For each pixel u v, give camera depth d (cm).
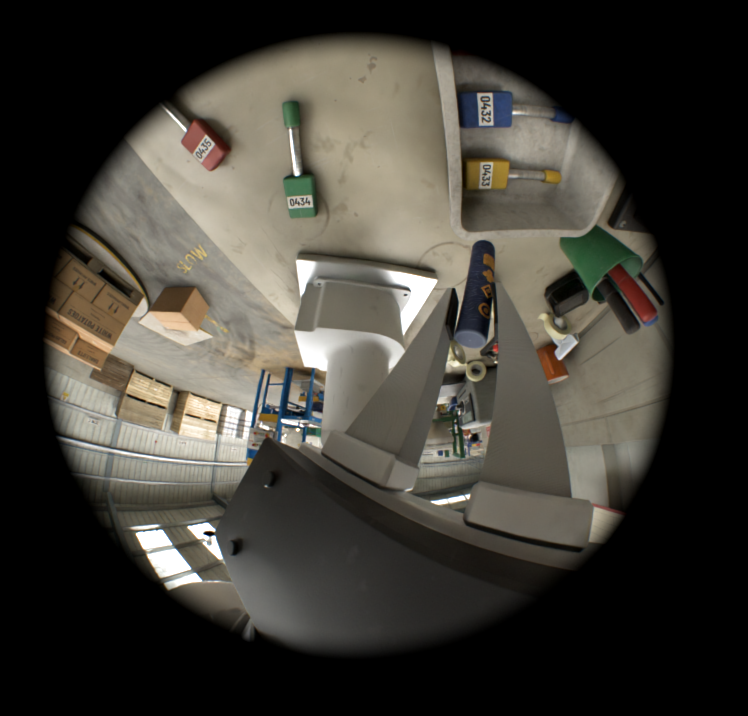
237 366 305.8
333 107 7.8
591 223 8.2
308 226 17.5
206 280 128.3
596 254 9.6
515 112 5.3
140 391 433.2
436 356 7.8
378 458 5.4
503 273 21.1
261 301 156.3
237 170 11.2
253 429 259.0
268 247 19.5
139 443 440.5
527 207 11.7
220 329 197.0
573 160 6.5
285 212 15.9
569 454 39.7
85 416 261.1
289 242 19.1
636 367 15.6
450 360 35.4
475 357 44.8
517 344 5.7
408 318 29.3
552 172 8.0
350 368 20.0
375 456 5.5
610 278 10.8
